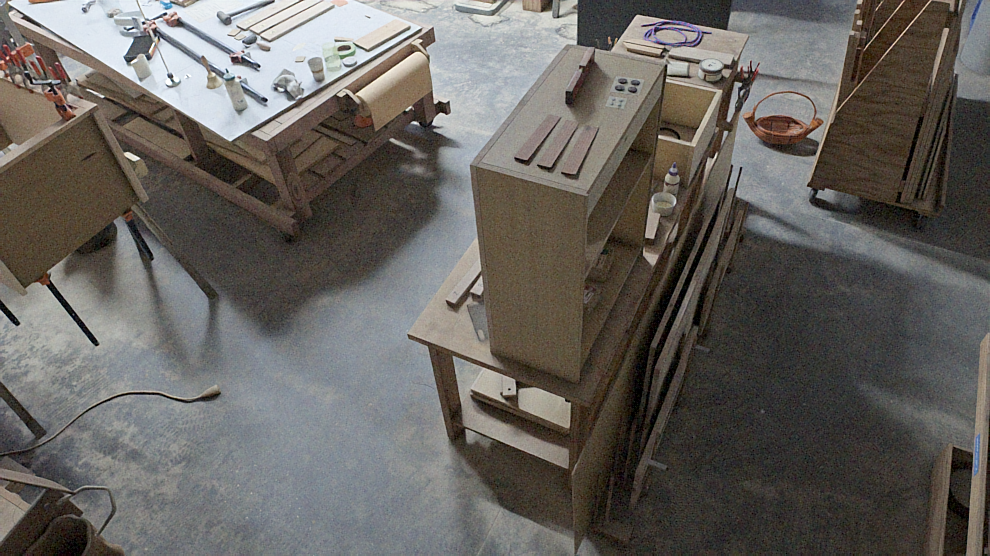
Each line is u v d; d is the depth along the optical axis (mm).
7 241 2487
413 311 3337
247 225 3827
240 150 3833
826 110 4196
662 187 2736
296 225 3478
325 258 3616
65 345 3332
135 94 4229
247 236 3767
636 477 2379
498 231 1815
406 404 2991
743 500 2611
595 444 2215
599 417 2155
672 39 3208
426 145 4208
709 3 4233
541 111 1818
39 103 2785
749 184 3792
